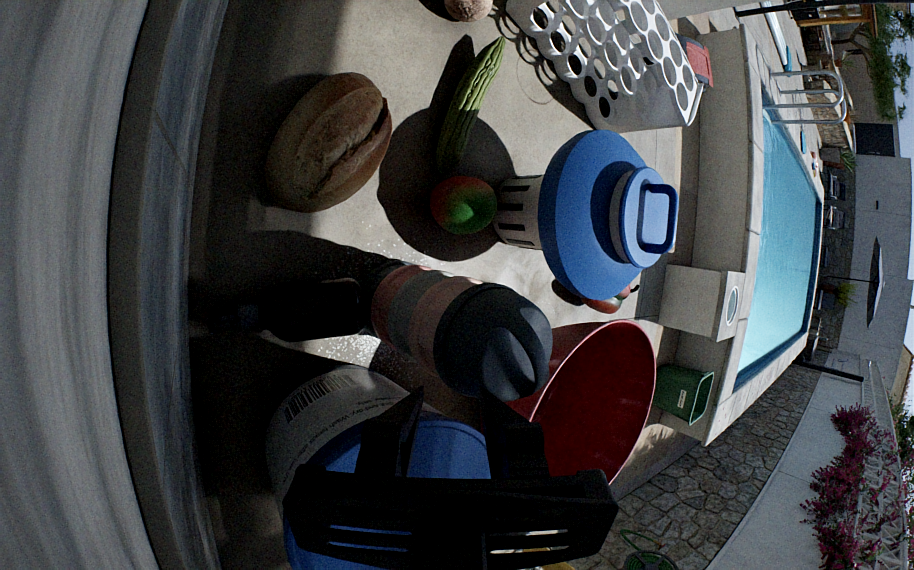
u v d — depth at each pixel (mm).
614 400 573
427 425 293
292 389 390
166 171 117
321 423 310
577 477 166
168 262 148
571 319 627
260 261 374
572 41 516
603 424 574
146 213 85
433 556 135
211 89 321
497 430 205
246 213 360
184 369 252
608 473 524
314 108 310
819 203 5696
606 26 456
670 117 493
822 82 5951
